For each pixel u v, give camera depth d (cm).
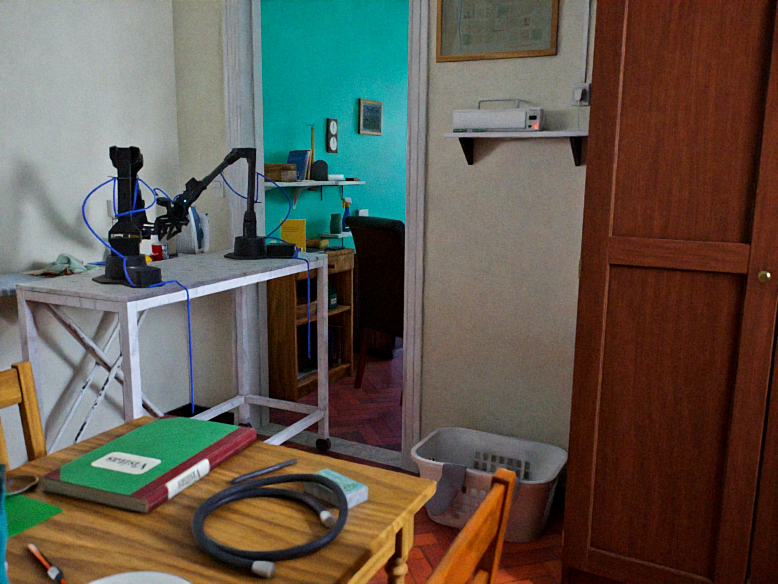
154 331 340.8
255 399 336.6
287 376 390.4
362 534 110.0
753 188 175.3
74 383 303.9
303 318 396.3
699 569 196.6
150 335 338.8
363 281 405.3
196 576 98.4
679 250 185.0
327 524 111.5
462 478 246.4
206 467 129.8
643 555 203.6
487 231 273.1
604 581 213.1
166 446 136.0
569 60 248.3
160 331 344.1
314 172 416.7
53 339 292.7
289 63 410.9
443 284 285.8
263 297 347.7
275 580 97.6
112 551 104.4
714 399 187.6
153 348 341.3
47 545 105.8
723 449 188.5
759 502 185.5
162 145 333.4
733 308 181.8
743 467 186.0
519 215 266.0
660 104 182.4
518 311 272.3
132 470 125.3
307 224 442.8
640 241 189.3
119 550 104.7
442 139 276.0
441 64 271.2
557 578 228.3
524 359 274.3
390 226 364.4
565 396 268.7
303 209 437.5
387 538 111.9
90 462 128.4
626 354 196.8
